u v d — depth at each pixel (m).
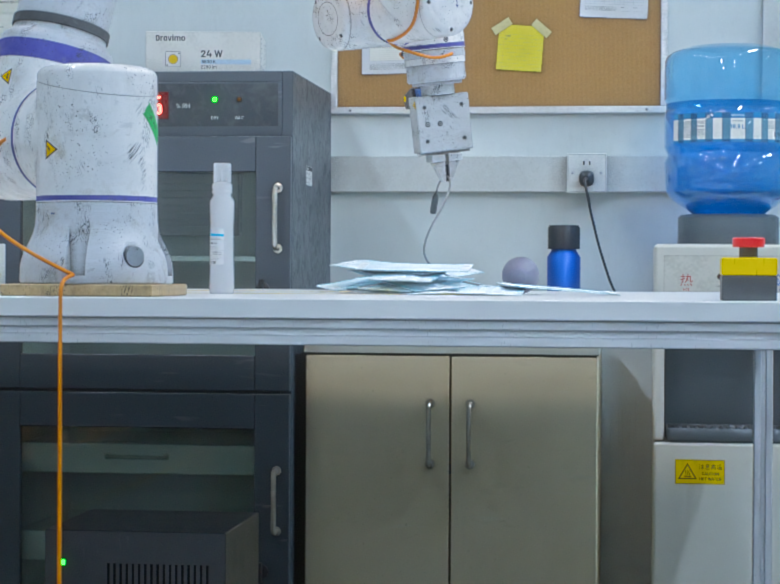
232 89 3.960
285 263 3.926
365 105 4.456
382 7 2.987
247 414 3.939
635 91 4.382
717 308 2.411
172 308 2.494
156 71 3.980
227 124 3.962
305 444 4.124
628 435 4.404
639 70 4.380
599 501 4.231
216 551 3.129
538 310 2.438
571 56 4.398
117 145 2.548
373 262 3.132
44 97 2.566
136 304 2.500
